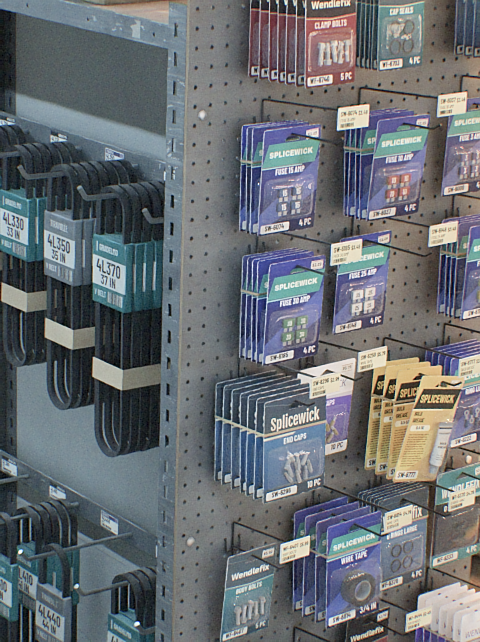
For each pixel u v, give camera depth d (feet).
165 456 8.602
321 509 9.106
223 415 8.459
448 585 9.990
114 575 10.959
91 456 10.936
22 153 9.933
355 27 7.952
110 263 9.233
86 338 9.788
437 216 9.200
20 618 10.967
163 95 9.806
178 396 8.444
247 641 9.144
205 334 8.436
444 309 9.186
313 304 8.427
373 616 9.515
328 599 8.942
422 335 9.353
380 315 9.002
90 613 11.237
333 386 8.181
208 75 8.064
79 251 9.602
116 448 9.604
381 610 9.541
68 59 10.433
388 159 8.472
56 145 10.105
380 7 8.263
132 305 9.233
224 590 8.931
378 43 8.305
